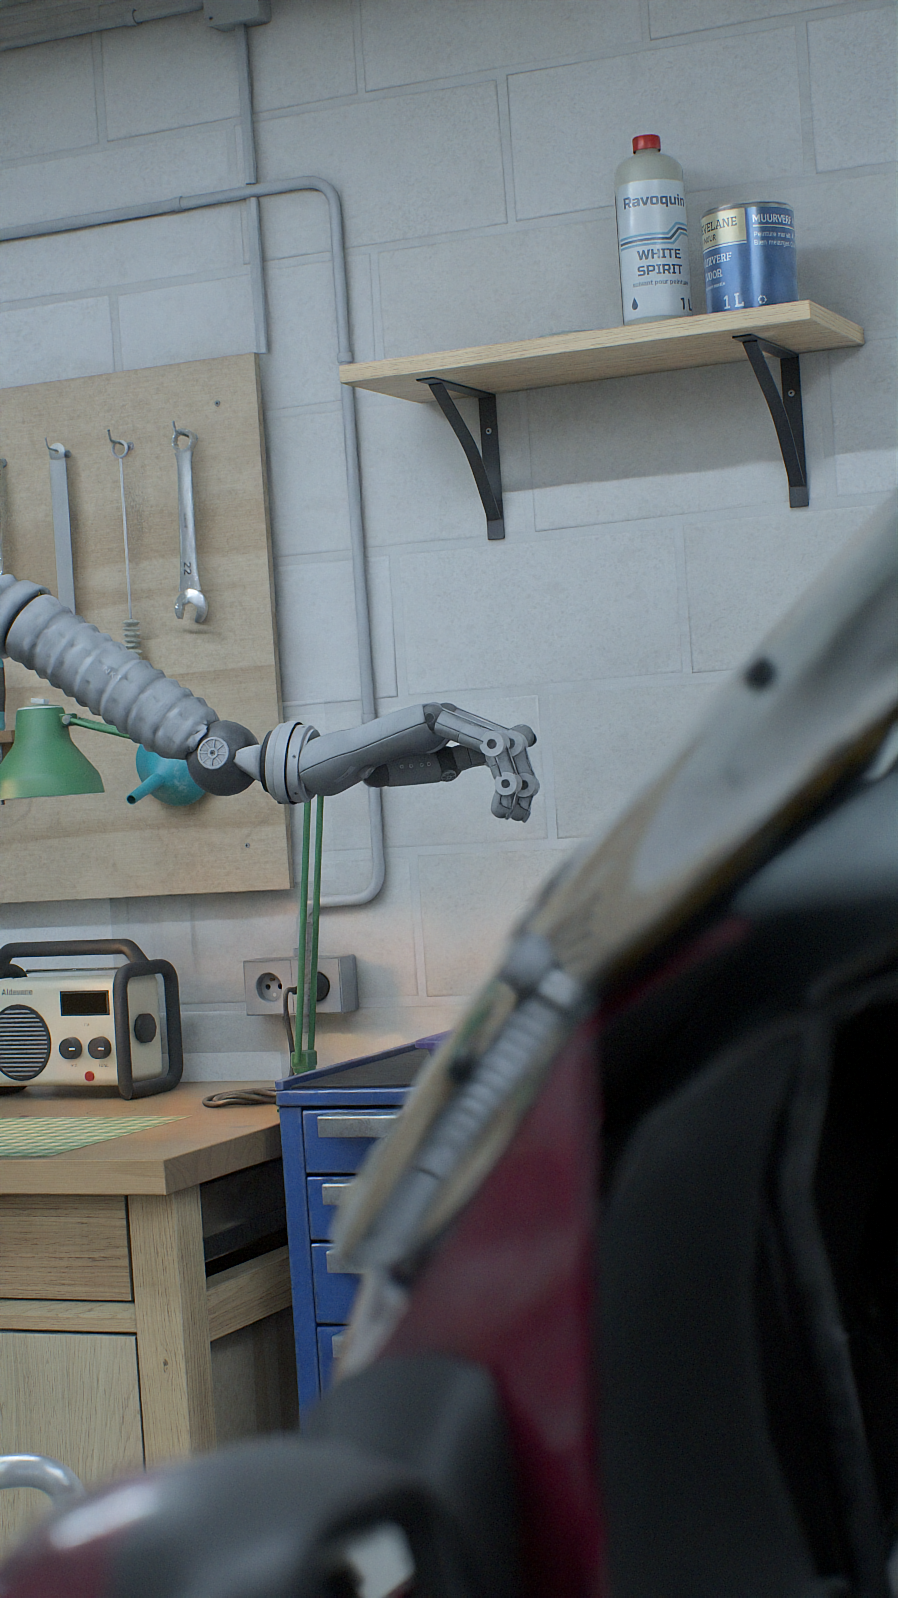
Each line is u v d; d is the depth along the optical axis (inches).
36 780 128.80
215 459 138.63
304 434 138.26
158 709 110.91
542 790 133.49
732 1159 23.16
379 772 110.90
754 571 128.50
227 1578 12.87
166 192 141.15
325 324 137.51
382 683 136.87
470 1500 18.57
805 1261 25.07
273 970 137.74
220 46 139.47
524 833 133.97
